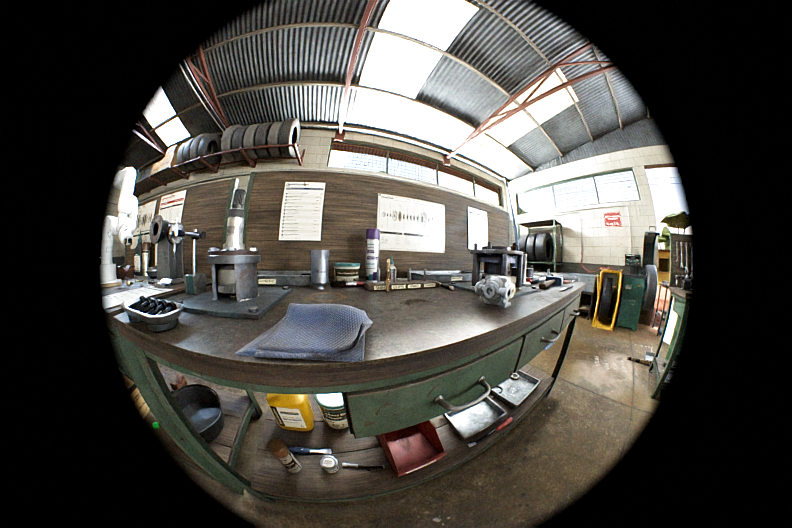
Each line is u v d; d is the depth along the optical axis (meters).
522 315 0.273
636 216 0.821
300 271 0.688
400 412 0.209
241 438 0.283
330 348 0.163
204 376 0.103
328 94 1.566
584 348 1.026
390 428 0.205
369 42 0.808
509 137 2.329
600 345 0.918
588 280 1.743
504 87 1.264
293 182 0.668
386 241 0.861
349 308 0.246
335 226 0.767
